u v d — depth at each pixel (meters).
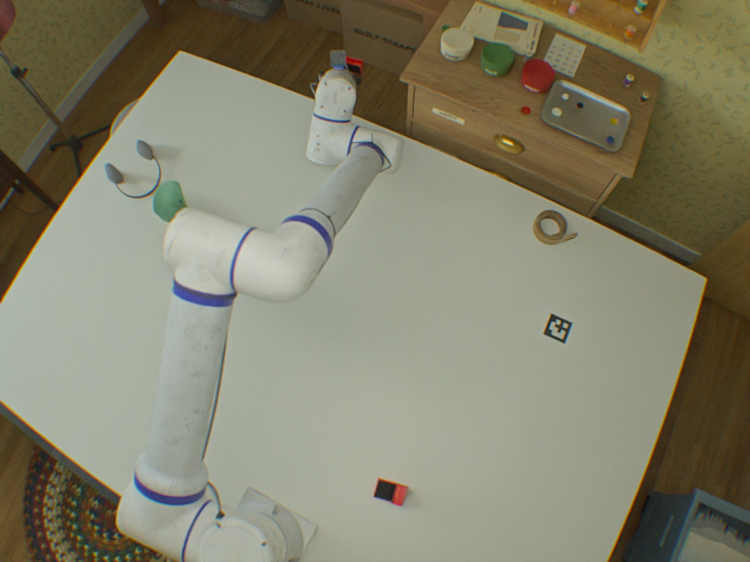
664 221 2.159
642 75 1.516
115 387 1.415
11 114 2.254
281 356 1.441
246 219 1.573
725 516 1.567
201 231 0.930
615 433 1.360
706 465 2.001
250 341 1.455
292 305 1.487
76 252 1.549
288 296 0.937
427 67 1.519
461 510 1.307
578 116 1.458
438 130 1.685
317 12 2.649
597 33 1.520
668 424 2.064
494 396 1.400
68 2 2.243
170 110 1.712
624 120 1.455
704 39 1.324
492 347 1.442
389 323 1.467
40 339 1.460
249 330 1.465
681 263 2.293
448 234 1.549
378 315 1.475
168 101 1.725
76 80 2.568
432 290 1.496
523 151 1.568
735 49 1.290
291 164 1.631
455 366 1.427
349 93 1.315
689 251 2.219
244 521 1.030
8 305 1.496
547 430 1.368
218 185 1.612
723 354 2.153
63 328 1.471
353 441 1.367
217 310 0.966
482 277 1.506
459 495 1.319
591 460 1.339
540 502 1.308
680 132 1.690
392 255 1.531
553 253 1.527
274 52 2.700
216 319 0.970
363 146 1.321
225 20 2.792
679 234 2.178
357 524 1.299
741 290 2.034
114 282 1.515
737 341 2.170
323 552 1.276
